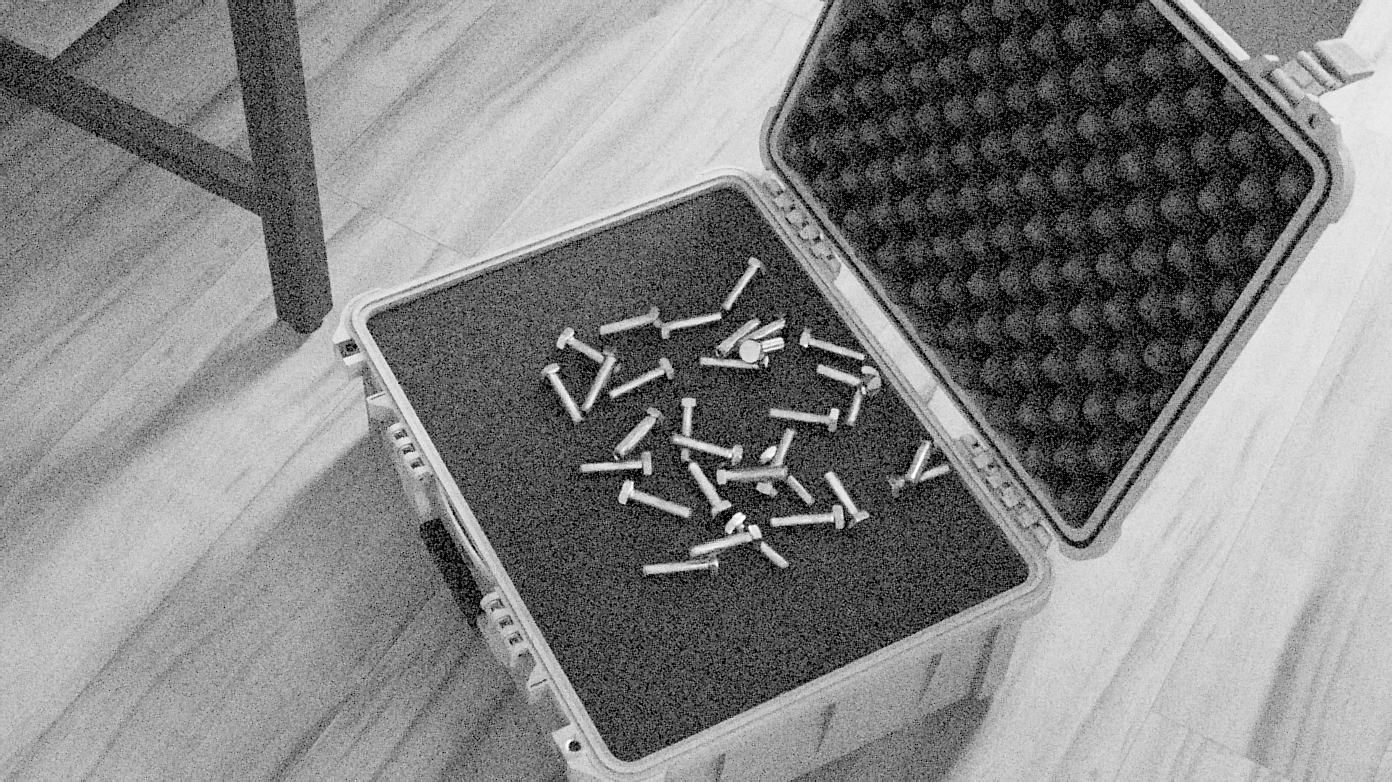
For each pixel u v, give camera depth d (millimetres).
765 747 1573
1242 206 1450
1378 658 1750
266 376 1905
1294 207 1400
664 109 2151
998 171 1661
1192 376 1482
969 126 1660
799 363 1737
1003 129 1632
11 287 1964
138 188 2053
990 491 1651
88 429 1858
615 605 1578
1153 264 1504
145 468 1833
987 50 1625
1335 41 1417
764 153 1863
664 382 1719
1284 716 1711
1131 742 1691
